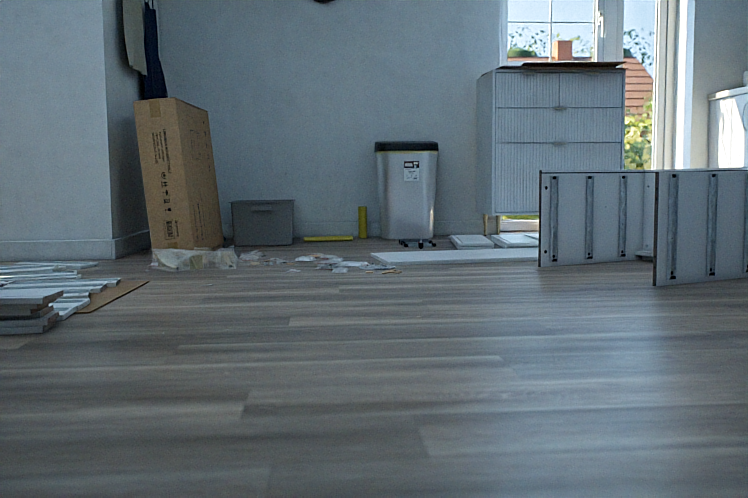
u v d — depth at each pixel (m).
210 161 3.756
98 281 2.369
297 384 1.198
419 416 1.027
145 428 0.989
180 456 0.886
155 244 3.251
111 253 3.236
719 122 4.443
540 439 0.931
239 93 4.330
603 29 4.637
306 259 3.103
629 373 1.244
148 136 3.207
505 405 1.074
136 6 3.537
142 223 3.797
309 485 0.797
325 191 4.420
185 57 4.289
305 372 1.273
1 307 1.624
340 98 4.376
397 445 0.915
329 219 4.438
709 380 1.195
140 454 0.894
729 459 0.858
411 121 4.420
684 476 0.810
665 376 1.222
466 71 4.417
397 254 3.187
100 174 3.216
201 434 0.963
